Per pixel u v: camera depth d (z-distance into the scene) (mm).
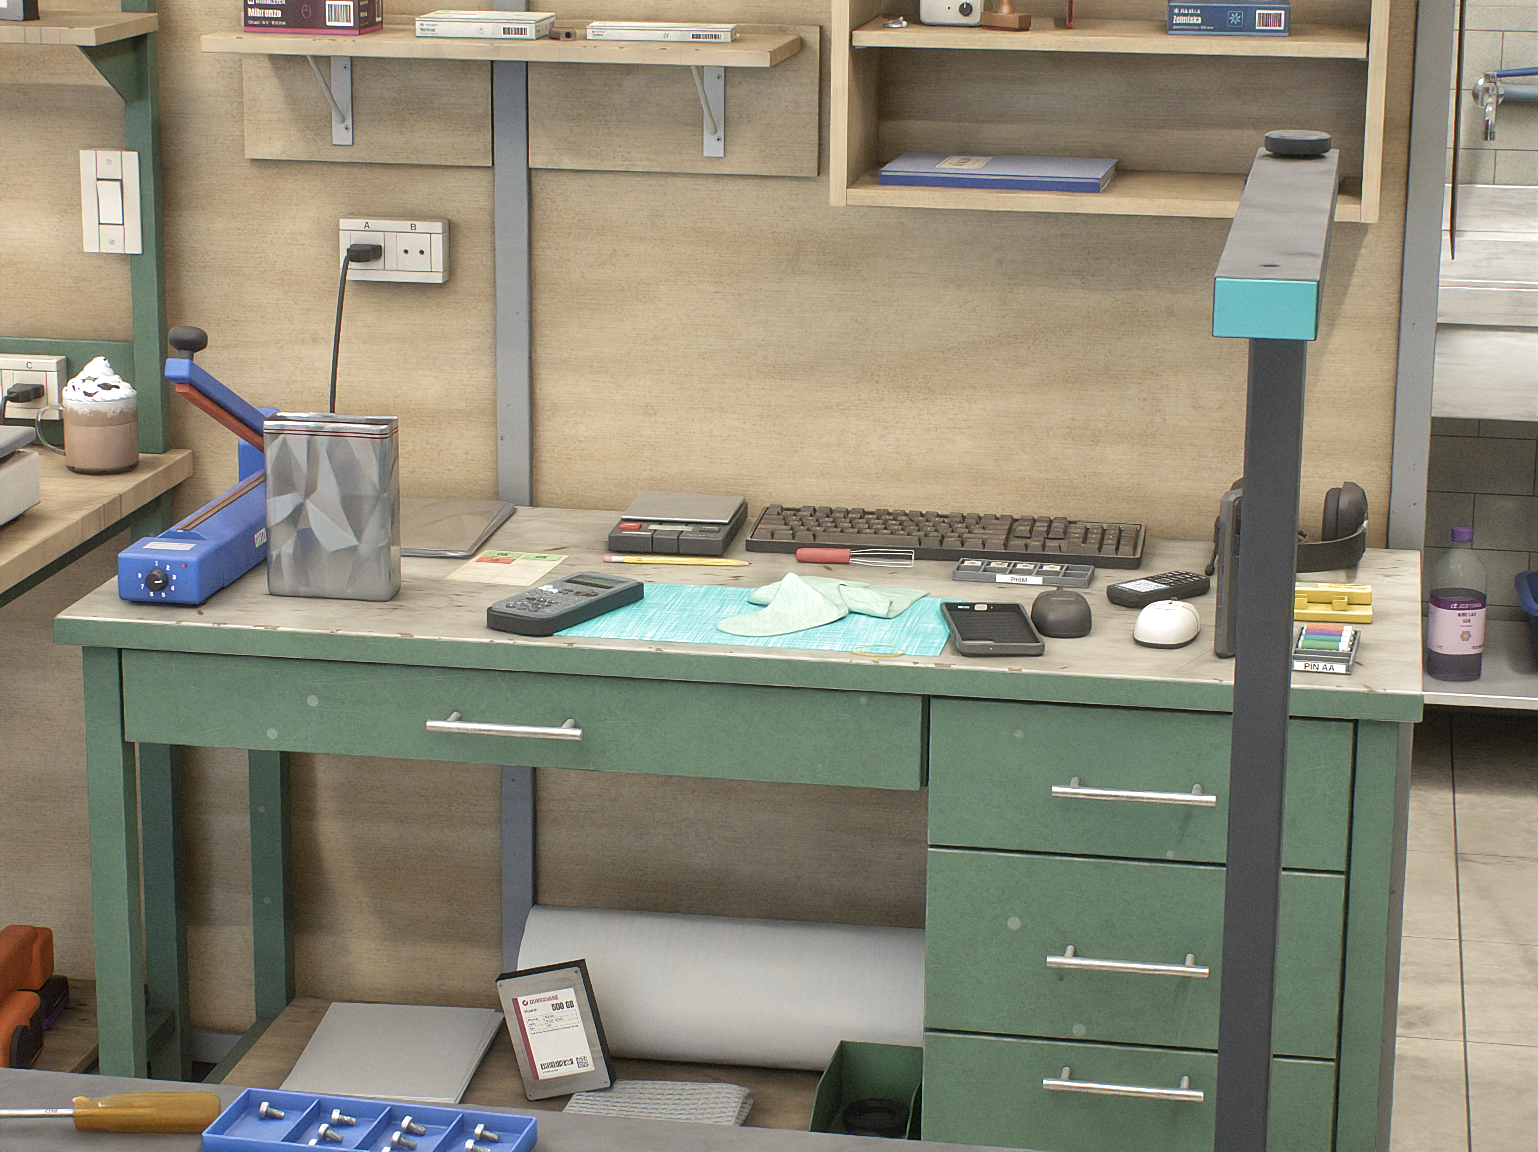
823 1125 3819
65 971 4355
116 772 3620
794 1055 3971
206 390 3668
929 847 3474
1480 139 5880
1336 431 3903
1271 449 1885
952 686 3411
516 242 4005
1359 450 3903
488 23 3793
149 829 4199
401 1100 2427
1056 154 3878
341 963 4284
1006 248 3920
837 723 3456
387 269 4023
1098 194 3666
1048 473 3974
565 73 3947
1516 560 6041
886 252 3946
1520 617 6064
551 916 4037
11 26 3797
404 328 4071
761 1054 3979
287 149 4028
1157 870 3433
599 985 3979
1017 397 3959
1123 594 3630
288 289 4085
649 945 3988
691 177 3966
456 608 3608
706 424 4033
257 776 4156
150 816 4194
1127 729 3403
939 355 3964
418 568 3775
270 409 3912
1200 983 3453
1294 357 1871
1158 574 3706
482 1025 4114
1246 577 1904
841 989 3937
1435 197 3805
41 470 4011
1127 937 3455
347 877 4255
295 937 4287
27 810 4311
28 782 4301
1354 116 3809
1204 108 3836
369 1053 4026
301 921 4280
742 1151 2346
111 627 3558
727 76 3914
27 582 3709
